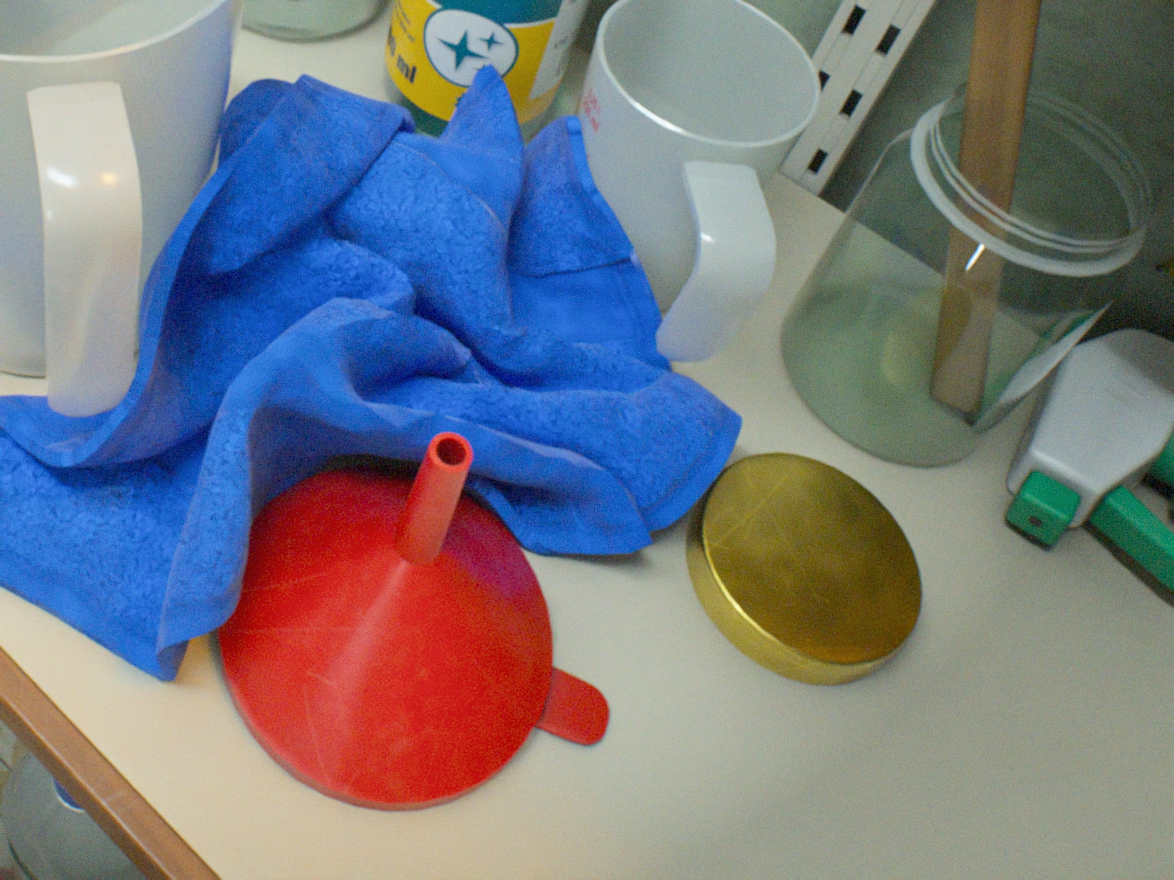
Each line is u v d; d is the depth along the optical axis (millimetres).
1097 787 376
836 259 501
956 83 479
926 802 368
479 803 355
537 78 491
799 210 516
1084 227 474
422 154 424
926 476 440
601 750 368
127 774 350
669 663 387
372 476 401
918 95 492
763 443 442
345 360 366
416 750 346
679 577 405
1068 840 365
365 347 372
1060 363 451
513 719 359
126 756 353
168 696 364
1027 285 500
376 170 419
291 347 357
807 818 362
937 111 490
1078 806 372
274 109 400
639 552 410
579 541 399
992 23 377
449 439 317
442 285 415
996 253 412
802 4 505
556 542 402
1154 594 420
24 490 396
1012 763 378
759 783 366
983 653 400
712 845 354
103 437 363
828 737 377
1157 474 435
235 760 355
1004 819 367
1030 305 503
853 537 405
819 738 377
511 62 480
